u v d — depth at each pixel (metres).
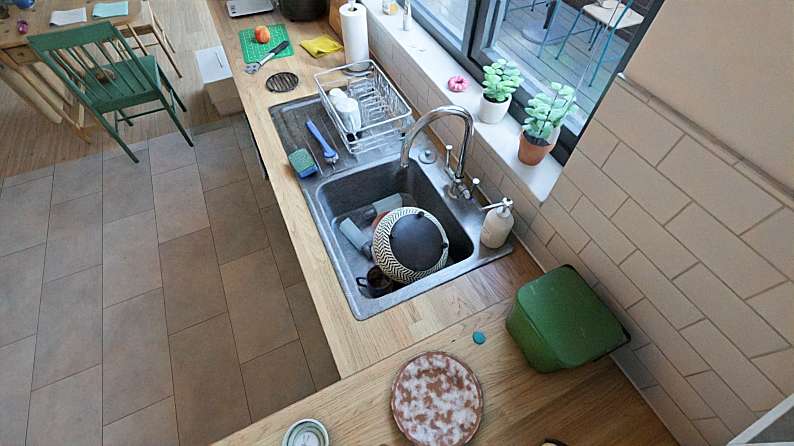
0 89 2.894
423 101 1.284
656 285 0.655
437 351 0.827
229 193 2.283
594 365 0.828
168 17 3.593
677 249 0.591
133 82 2.204
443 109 0.799
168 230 2.117
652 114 0.549
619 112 0.598
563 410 0.774
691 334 0.625
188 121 2.683
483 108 0.991
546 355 0.726
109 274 1.949
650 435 0.748
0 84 2.933
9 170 2.385
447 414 0.764
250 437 0.741
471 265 0.973
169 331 1.772
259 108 1.358
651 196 0.600
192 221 2.155
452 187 1.080
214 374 1.658
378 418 0.763
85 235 2.093
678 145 0.530
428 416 0.761
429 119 0.797
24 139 2.559
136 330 1.774
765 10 0.401
